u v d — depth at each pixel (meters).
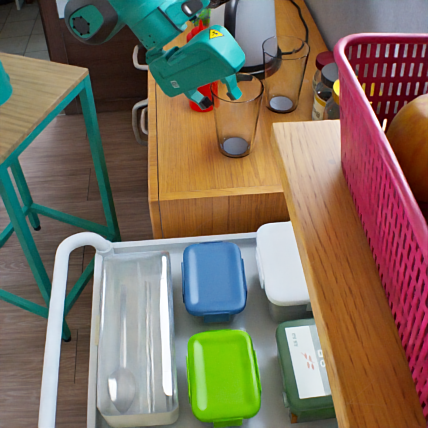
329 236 0.378
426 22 0.756
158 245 0.947
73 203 2.036
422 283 0.265
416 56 0.386
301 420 0.733
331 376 0.317
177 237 0.996
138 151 2.231
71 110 2.383
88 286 1.779
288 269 0.825
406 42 0.376
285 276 0.817
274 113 1.081
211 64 0.824
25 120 1.179
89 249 1.885
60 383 1.543
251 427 0.745
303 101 1.109
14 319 1.692
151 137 1.037
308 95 1.123
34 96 1.241
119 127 2.341
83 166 2.175
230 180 0.952
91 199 2.049
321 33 1.336
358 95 0.322
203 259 0.878
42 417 0.686
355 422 0.287
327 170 0.424
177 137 1.033
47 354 0.750
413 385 0.301
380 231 0.330
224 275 0.857
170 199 0.923
